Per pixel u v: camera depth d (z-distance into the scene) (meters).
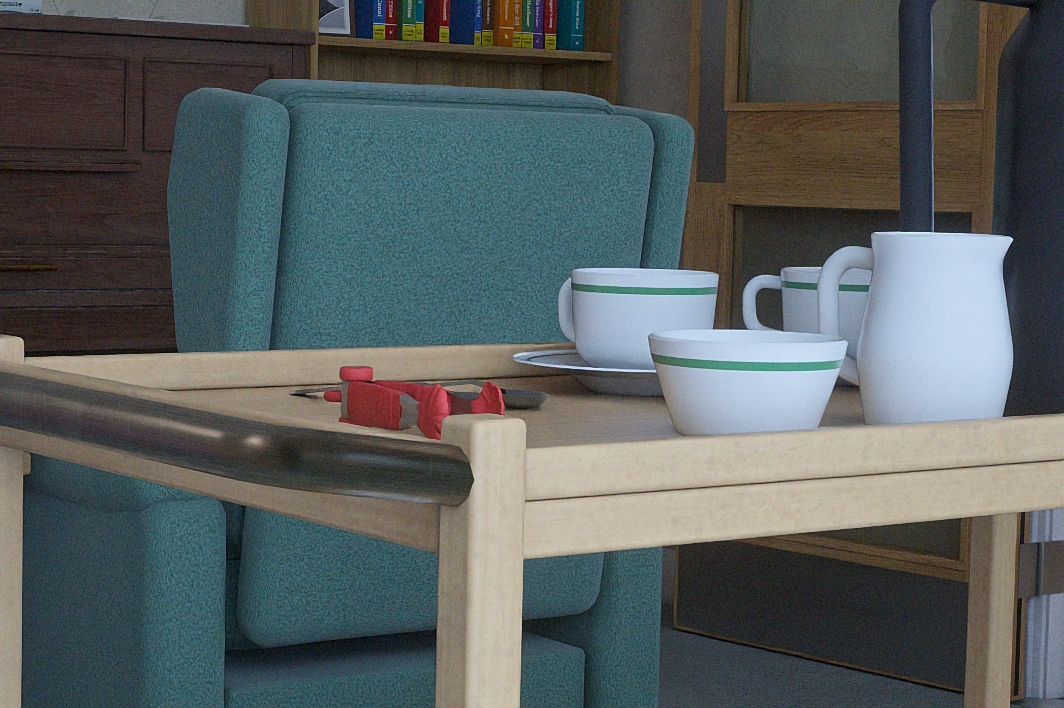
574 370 1.315
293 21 5.076
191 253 2.847
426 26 5.313
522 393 1.270
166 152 4.772
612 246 3.035
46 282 4.395
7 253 4.349
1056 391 1.214
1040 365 1.220
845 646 4.742
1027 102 1.222
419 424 1.056
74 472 2.940
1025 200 1.225
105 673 2.927
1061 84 1.205
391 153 2.823
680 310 1.329
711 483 0.951
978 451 1.041
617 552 3.203
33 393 0.993
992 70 4.432
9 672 1.247
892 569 4.646
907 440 1.014
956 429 1.031
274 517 2.857
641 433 1.145
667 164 3.069
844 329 1.422
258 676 2.995
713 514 0.953
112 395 0.949
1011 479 1.054
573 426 1.170
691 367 1.053
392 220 2.843
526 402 1.239
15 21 4.552
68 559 3.006
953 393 1.123
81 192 4.677
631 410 1.256
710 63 4.968
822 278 1.197
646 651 3.241
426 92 2.939
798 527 0.981
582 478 0.912
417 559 2.975
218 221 2.788
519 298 2.975
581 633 3.242
